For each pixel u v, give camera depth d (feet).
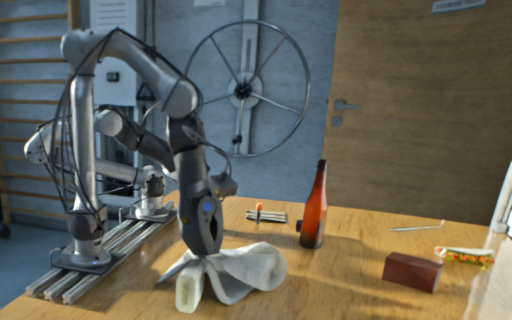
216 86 10.306
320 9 8.877
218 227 3.251
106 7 10.080
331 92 8.955
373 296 3.373
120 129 4.402
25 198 13.730
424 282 3.415
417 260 3.501
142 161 11.524
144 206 4.802
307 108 9.711
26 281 10.489
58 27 11.279
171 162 4.490
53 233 13.384
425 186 8.876
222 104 10.402
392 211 9.316
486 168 8.306
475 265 3.893
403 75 8.312
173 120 3.153
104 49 3.025
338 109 8.995
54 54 11.603
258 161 10.553
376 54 8.366
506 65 7.687
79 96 3.205
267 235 4.541
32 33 11.622
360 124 8.958
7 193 13.407
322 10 8.870
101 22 10.259
